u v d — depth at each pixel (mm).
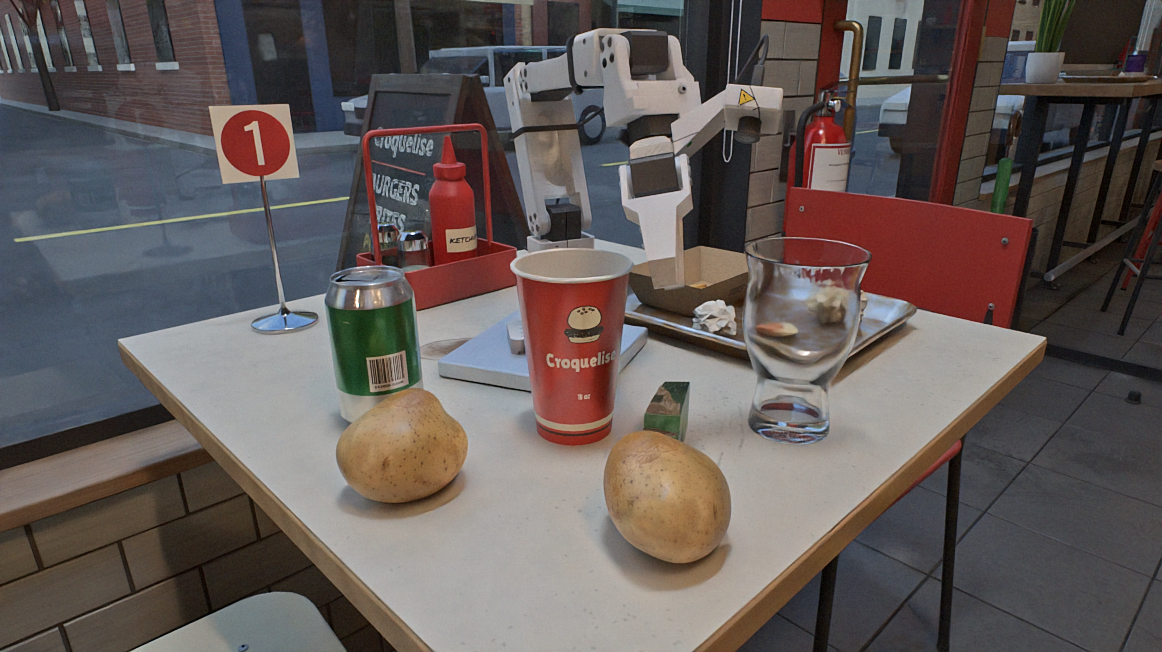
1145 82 2767
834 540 439
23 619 796
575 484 483
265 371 669
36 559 792
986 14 2218
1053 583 1466
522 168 606
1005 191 2503
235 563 954
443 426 460
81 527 813
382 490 439
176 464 846
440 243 921
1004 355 695
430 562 407
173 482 871
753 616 381
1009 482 1828
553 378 510
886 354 699
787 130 1602
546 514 450
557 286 477
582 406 518
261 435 551
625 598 378
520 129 593
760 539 425
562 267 556
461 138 1962
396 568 402
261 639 731
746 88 450
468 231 922
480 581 391
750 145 1526
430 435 451
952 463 1132
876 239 1201
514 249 912
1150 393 2319
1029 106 3097
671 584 388
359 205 2154
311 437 547
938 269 1126
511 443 536
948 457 1071
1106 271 3710
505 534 431
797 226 1290
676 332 726
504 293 899
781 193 1662
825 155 1505
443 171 893
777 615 1385
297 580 1027
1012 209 2911
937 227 1114
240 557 956
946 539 1196
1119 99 2505
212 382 646
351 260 2167
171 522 883
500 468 503
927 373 655
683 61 1598
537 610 370
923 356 693
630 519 381
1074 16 3047
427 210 1795
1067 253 3753
